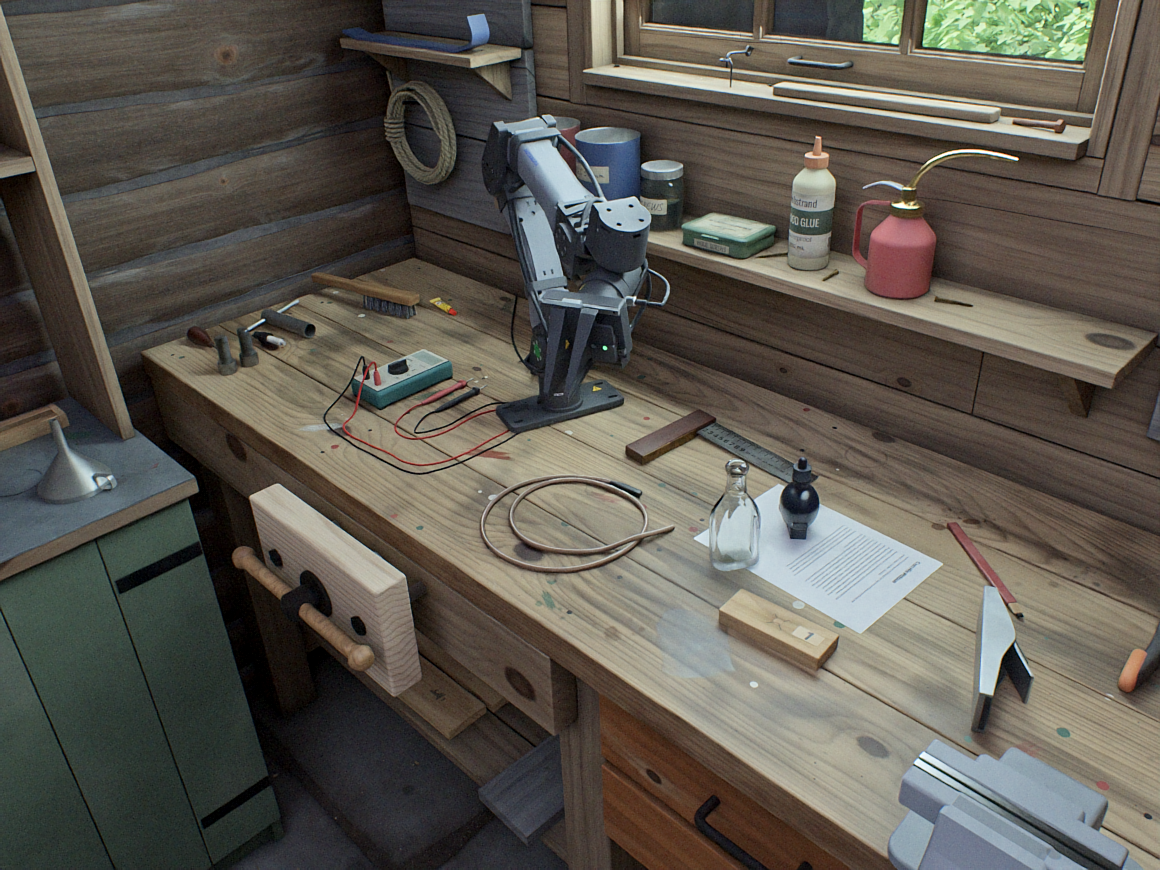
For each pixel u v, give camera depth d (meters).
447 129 1.771
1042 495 1.235
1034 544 1.149
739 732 0.920
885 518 1.205
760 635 1.016
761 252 1.355
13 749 1.382
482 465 1.348
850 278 1.260
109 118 1.591
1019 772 0.780
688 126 1.450
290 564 1.289
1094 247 1.103
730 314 1.533
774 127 1.342
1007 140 1.096
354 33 1.770
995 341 1.090
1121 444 1.167
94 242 1.634
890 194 1.258
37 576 1.322
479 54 1.569
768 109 1.304
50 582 1.338
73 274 1.387
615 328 1.099
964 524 1.188
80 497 1.381
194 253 1.772
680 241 1.407
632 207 1.122
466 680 1.869
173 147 1.674
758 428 1.406
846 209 1.312
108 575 1.399
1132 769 0.866
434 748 2.038
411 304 1.772
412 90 1.865
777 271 1.291
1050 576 1.098
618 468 1.328
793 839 0.918
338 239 1.970
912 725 0.919
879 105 1.209
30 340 1.614
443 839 1.848
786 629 1.012
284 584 1.258
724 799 0.976
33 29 1.473
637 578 1.123
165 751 1.572
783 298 1.446
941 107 1.158
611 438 1.398
